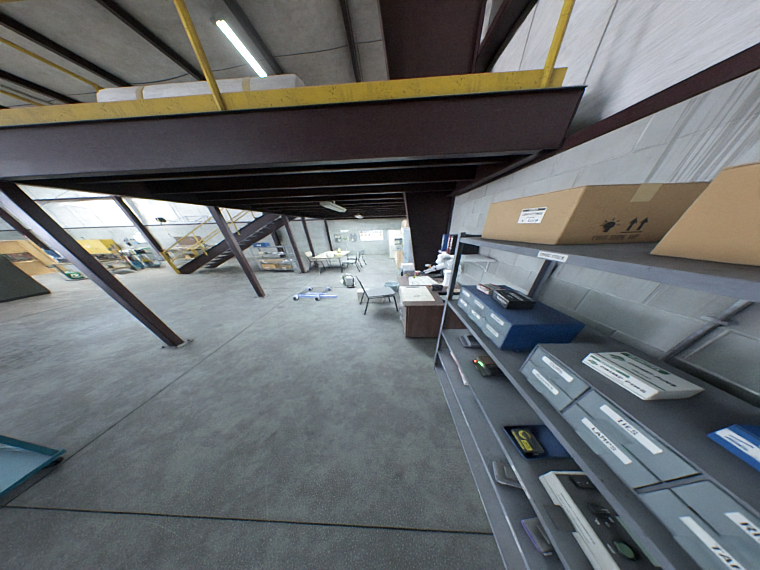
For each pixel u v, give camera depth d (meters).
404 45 1.874
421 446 1.164
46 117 1.038
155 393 1.613
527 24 1.489
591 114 1.045
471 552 0.783
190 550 0.810
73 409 1.488
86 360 2.071
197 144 1.067
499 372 0.979
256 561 0.778
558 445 0.681
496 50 1.852
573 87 0.869
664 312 0.671
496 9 1.822
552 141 1.003
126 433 1.296
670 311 0.657
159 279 5.649
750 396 0.516
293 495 0.967
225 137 1.043
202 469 1.085
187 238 9.112
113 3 2.707
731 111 0.526
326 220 8.261
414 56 1.914
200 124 1.014
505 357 0.710
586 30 1.043
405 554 0.783
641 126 0.709
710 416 0.341
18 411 1.486
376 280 4.808
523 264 1.353
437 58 1.916
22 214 1.357
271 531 0.854
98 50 3.314
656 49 0.780
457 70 1.960
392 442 1.190
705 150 0.571
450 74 1.978
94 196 8.268
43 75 3.676
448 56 1.906
